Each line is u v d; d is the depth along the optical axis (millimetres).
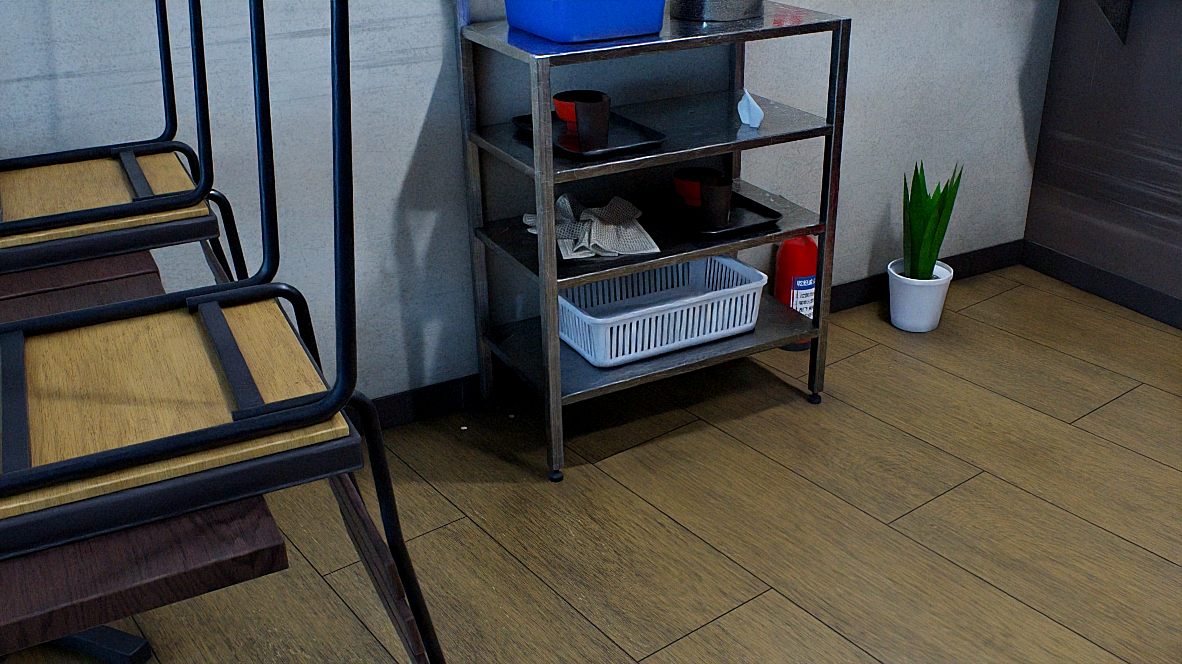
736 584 2071
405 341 2559
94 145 2097
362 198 2384
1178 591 2028
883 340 2993
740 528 2231
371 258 2444
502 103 2454
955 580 2069
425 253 2501
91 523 947
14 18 1961
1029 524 2224
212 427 995
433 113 2388
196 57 1533
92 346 1196
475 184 2460
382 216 2420
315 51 2224
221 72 2156
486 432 2594
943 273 3042
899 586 2057
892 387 2753
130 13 2044
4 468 952
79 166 1813
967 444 2503
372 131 2340
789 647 1914
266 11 2153
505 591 2067
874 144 3006
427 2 2294
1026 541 2173
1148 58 2928
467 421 2643
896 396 2711
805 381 2790
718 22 2291
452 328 2604
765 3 2495
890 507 2287
